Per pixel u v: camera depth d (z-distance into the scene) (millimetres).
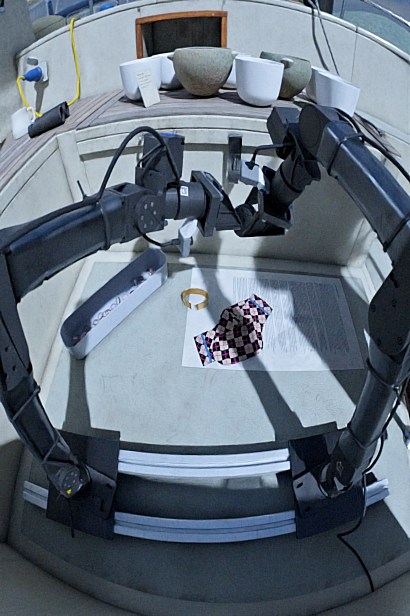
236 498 456
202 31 876
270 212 431
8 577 191
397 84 702
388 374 229
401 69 650
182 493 462
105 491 405
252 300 750
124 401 575
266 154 623
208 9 688
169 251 878
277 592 331
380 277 829
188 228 464
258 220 469
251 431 541
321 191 674
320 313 730
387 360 229
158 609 312
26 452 465
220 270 827
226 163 652
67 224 227
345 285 800
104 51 776
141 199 316
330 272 835
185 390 598
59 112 581
